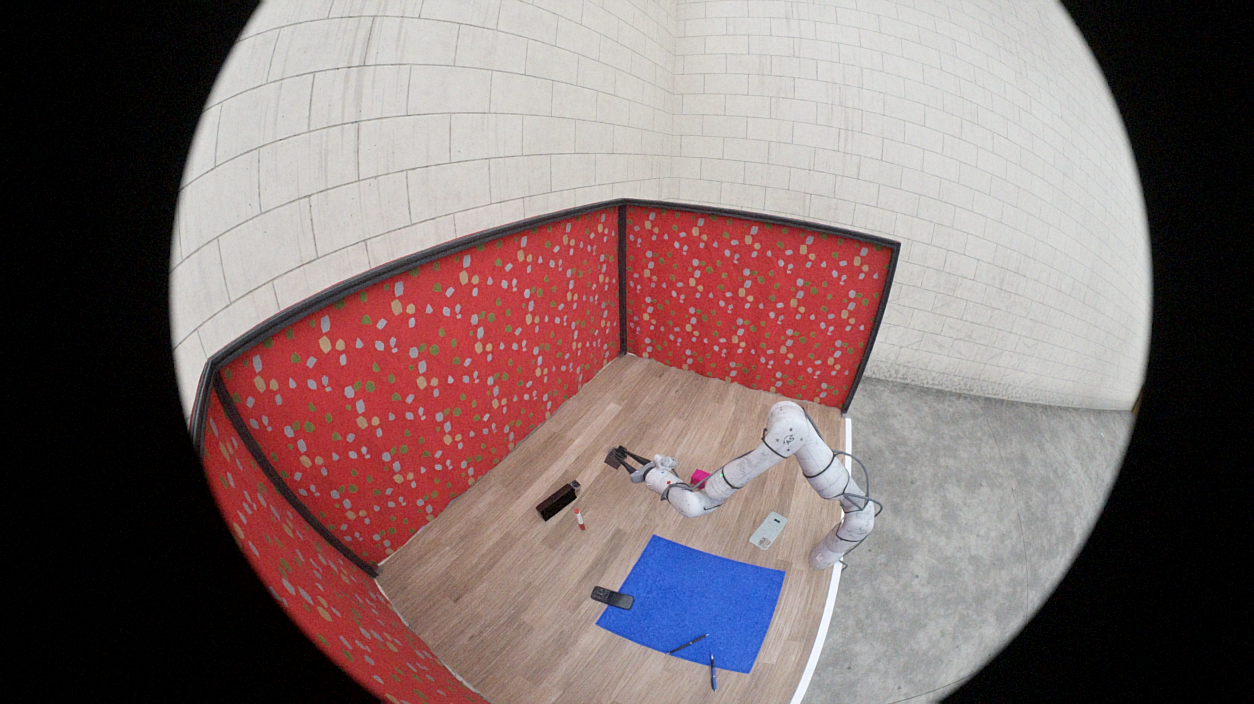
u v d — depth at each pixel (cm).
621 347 185.6
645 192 258.7
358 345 55.0
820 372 142.4
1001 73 110.4
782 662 38.5
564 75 143.2
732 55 231.2
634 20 180.7
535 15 109.1
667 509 96.8
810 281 130.9
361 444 53.4
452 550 66.0
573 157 169.9
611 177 209.6
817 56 201.3
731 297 150.4
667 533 87.4
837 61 195.5
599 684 34.2
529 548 75.8
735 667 39.7
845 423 132.4
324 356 44.6
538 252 115.0
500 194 130.1
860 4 159.5
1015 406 182.2
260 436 21.0
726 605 61.0
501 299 102.2
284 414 30.5
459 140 101.9
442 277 78.5
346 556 33.7
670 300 164.4
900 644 47.2
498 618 48.5
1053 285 139.7
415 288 70.4
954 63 139.1
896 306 245.0
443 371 82.3
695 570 73.6
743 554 78.4
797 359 145.1
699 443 127.2
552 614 54.9
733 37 223.5
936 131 176.9
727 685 34.0
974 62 125.2
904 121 189.1
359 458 52.0
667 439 129.2
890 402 237.7
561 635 48.6
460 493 88.4
